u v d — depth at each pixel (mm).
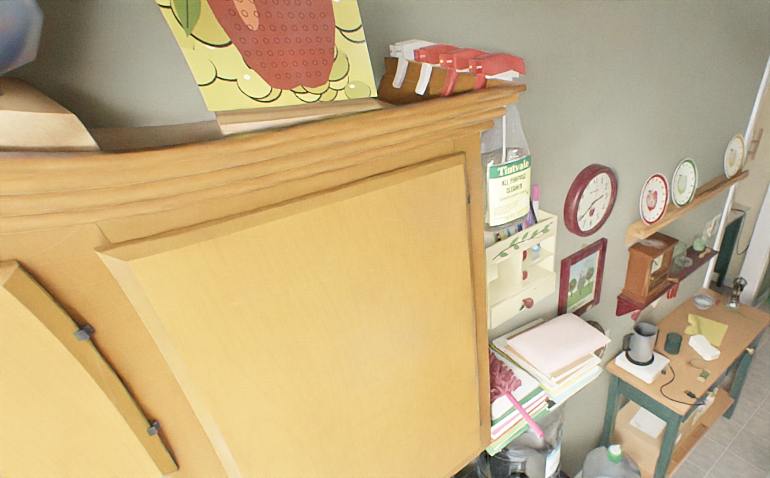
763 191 3714
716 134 2090
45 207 425
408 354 798
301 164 541
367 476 849
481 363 994
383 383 784
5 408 478
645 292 1976
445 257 768
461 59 747
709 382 2158
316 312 640
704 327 2483
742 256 4036
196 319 538
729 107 2071
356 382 741
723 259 4066
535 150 1304
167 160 439
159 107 712
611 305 2043
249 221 538
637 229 1840
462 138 722
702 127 1968
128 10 669
